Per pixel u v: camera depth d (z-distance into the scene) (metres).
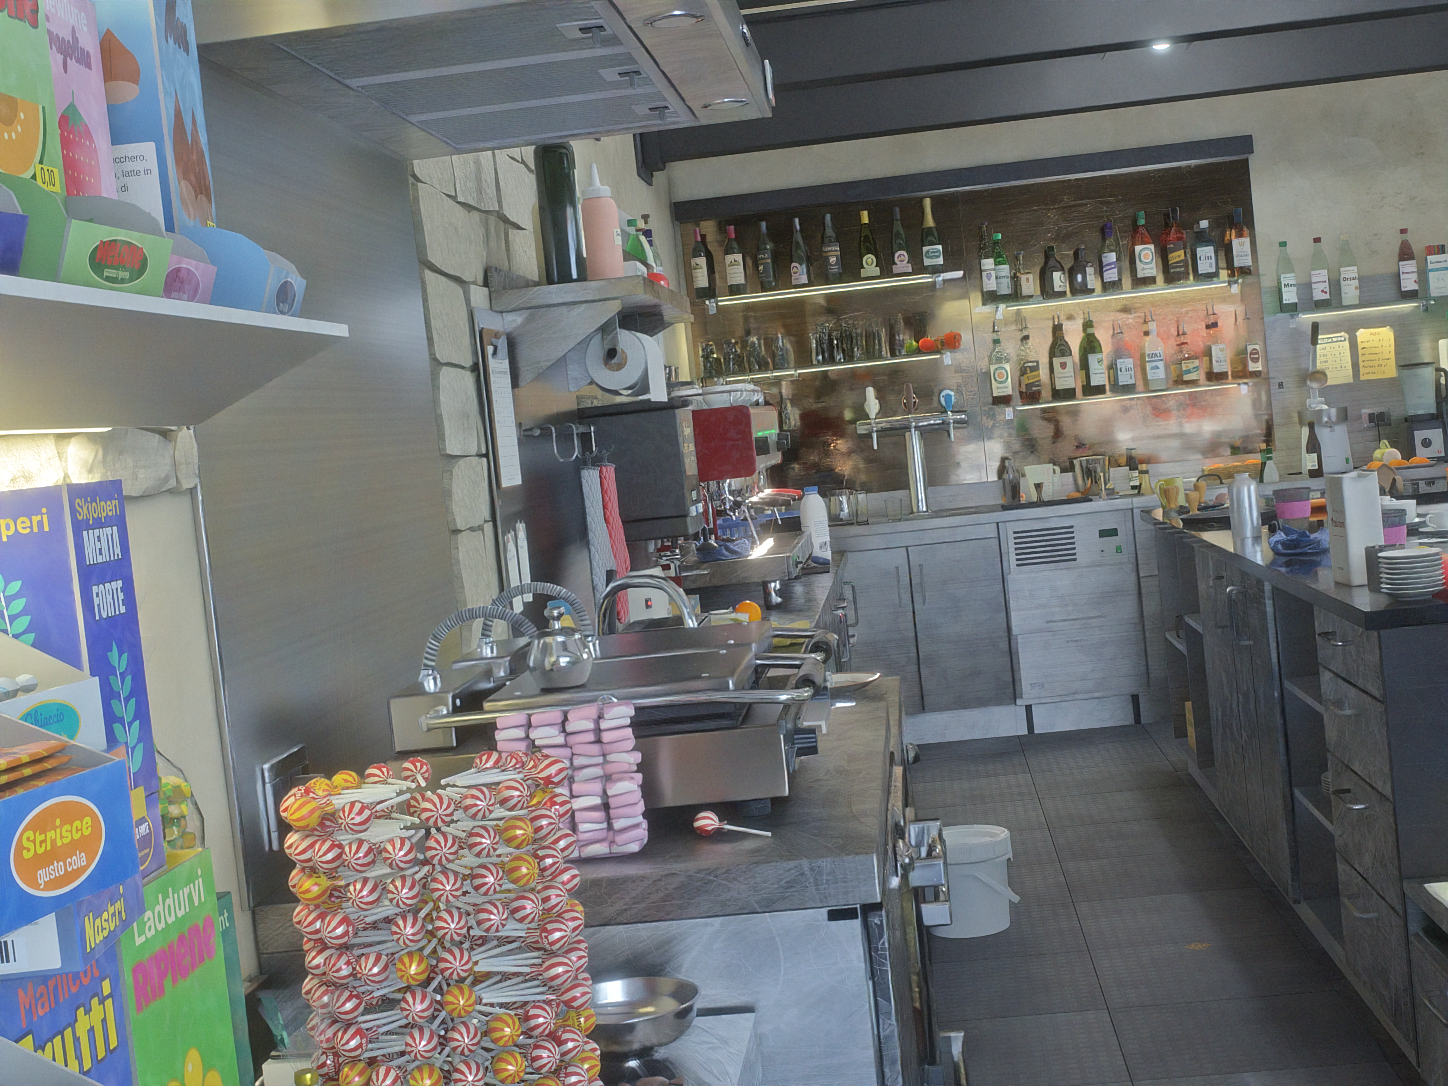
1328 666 4.176
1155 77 7.821
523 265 3.522
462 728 2.115
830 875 1.829
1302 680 4.809
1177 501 7.005
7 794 0.898
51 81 1.221
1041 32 6.475
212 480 1.884
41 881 0.899
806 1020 1.841
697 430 5.009
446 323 2.900
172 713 1.739
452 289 2.975
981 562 8.386
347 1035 1.476
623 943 1.852
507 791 1.475
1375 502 4.102
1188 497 6.517
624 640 2.513
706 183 9.027
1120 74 7.832
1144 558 8.326
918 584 8.414
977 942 5.308
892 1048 1.877
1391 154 8.760
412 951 1.458
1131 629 8.354
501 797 1.476
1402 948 3.739
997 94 7.878
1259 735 5.183
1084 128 8.868
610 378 3.435
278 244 2.161
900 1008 1.972
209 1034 1.314
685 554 5.324
